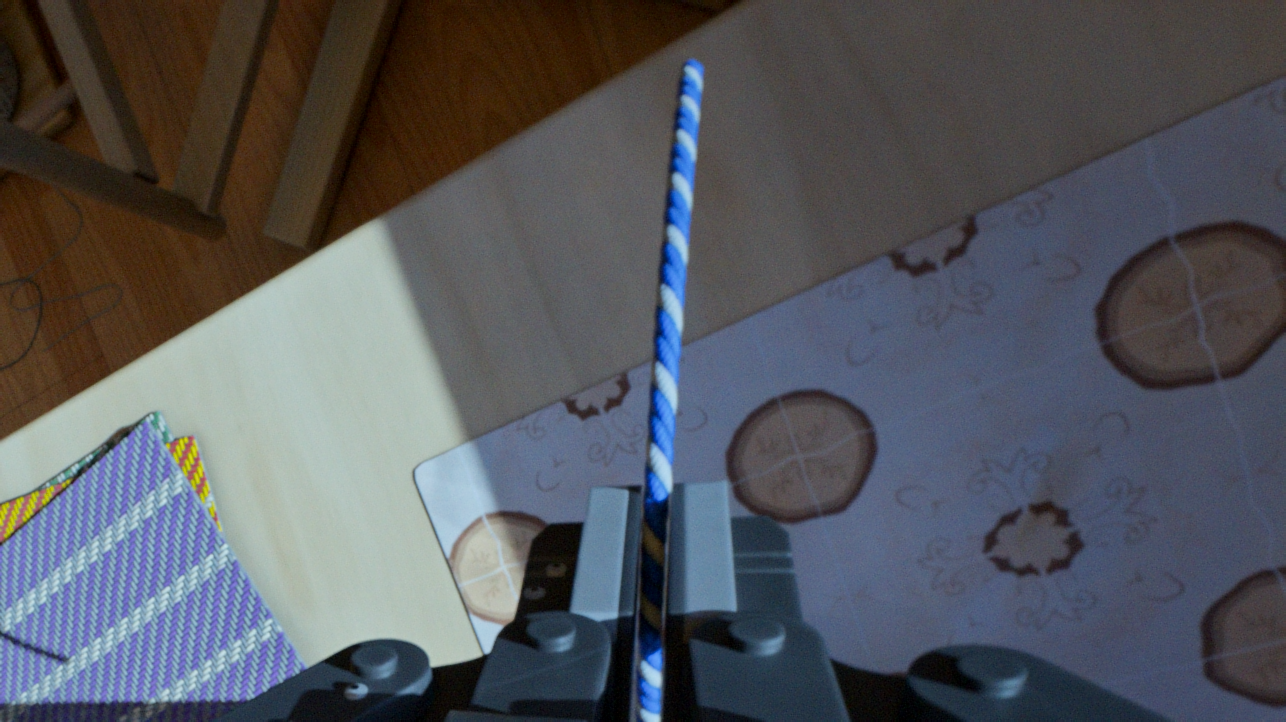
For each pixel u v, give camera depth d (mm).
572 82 901
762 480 278
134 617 365
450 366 305
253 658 350
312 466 331
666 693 116
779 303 266
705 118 262
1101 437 246
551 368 293
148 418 348
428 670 109
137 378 349
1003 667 88
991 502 259
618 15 873
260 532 345
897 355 258
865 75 246
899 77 244
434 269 299
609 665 107
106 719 383
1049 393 248
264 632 345
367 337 313
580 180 277
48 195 1139
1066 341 244
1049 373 247
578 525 138
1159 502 245
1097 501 250
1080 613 257
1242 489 238
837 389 265
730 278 269
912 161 247
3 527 382
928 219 249
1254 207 224
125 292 1133
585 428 293
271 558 346
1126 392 242
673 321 130
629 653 115
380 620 336
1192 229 229
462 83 937
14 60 1072
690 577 115
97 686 380
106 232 1123
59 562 372
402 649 113
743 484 280
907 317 255
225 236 1068
